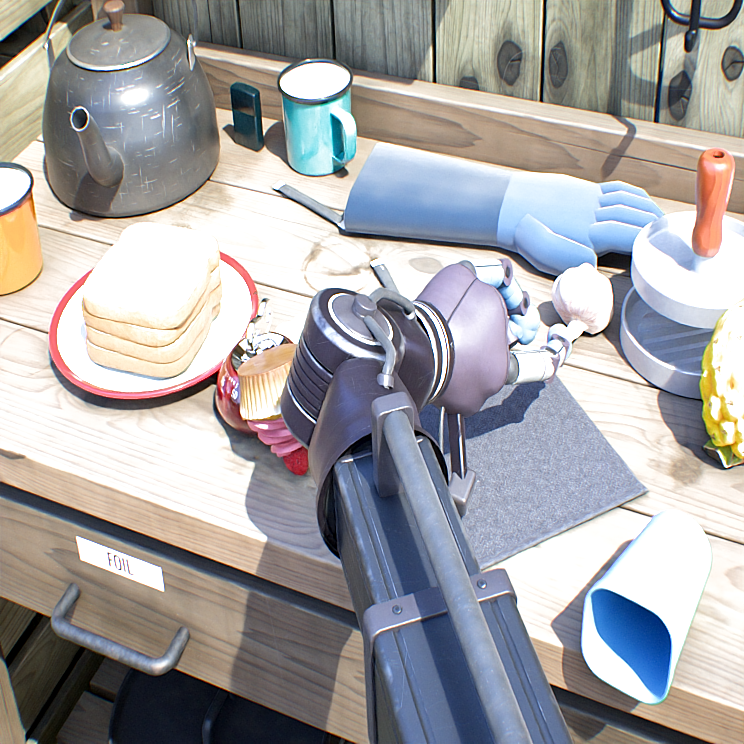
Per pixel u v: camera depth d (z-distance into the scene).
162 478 0.924
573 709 0.830
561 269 1.066
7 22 1.327
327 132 1.216
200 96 1.219
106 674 1.624
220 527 0.887
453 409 0.844
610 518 0.867
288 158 1.255
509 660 0.535
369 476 0.638
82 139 1.102
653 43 1.141
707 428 0.898
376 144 1.209
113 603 1.018
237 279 1.084
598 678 0.786
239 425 0.939
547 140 1.203
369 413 0.664
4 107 1.345
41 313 1.093
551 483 0.890
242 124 1.281
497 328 0.827
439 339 0.792
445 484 0.631
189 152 1.205
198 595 0.959
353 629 0.893
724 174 0.913
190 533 0.906
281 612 0.921
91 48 1.187
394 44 1.266
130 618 1.017
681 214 1.014
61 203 1.232
